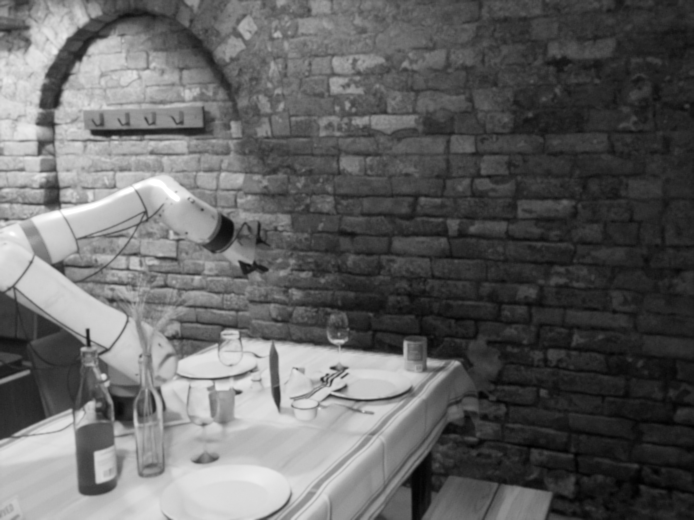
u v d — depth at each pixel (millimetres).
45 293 1698
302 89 3230
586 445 2974
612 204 2796
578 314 2907
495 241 2994
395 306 3218
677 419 2814
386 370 2461
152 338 1674
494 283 3026
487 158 2950
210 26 3377
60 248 1872
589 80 2769
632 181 2758
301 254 3354
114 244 3930
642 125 2715
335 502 1627
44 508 1568
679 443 2829
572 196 2855
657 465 2881
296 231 3358
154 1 3466
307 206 3310
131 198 1958
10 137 3947
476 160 2982
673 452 2843
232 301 3676
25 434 1955
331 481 1652
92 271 4008
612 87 2736
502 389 3073
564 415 2995
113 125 3750
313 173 3282
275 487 1609
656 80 2687
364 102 3132
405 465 2055
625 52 2702
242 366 2502
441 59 2963
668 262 2745
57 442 1911
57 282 1718
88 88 3836
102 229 1933
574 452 2993
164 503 1533
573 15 2761
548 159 2868
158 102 3674
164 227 3780
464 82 2950
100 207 1933
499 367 3058
